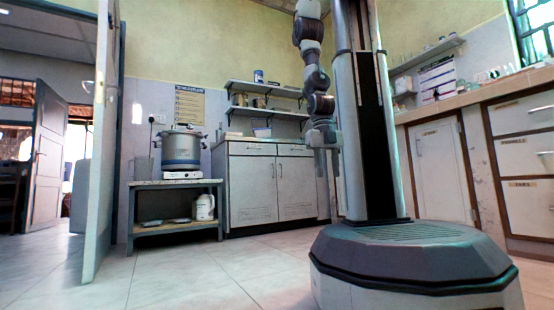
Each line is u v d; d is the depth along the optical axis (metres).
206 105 2.567
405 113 1.653
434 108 1.482
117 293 0.998
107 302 0.921
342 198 2.254
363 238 0.642
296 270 1.146
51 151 3.562
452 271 0.511
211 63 2.677
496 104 1.257
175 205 2.275
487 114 1.289
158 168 2.253
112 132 1.782
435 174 1.516
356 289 0.560
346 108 0.893
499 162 1.241
